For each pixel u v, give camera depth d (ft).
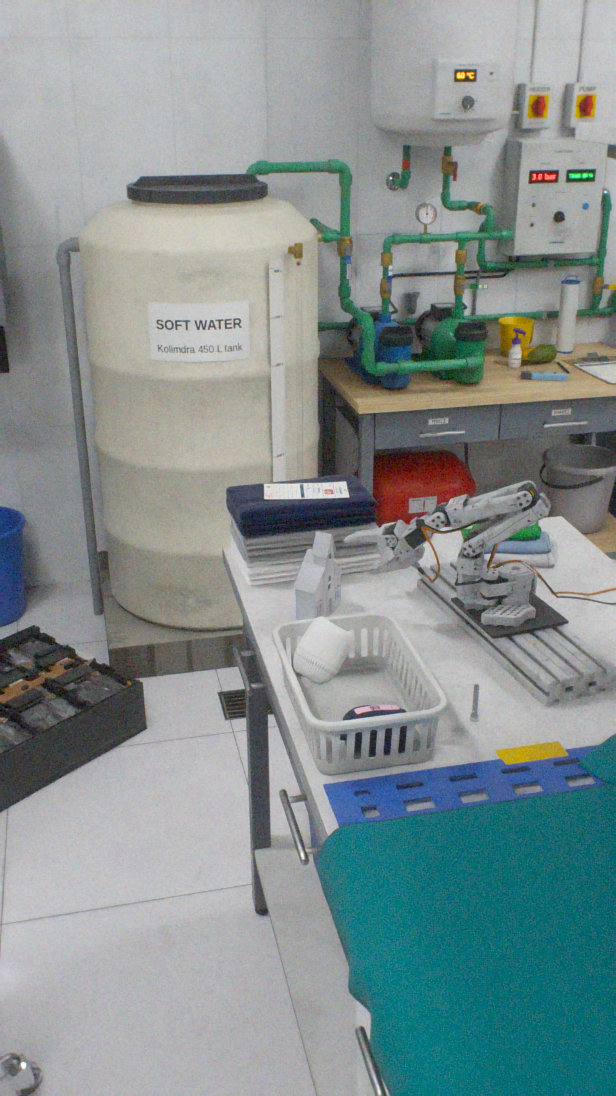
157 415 9.741
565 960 3.448
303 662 4.727
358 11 10.727
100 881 7.962
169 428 9.762
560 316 12.224
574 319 12.211
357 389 10.986
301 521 5.985
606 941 3.522
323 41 10.769
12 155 10.558
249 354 9.557
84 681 9.712
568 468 11.919
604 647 5.426
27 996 6.975
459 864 3.865
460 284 11.030
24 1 10.033
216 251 9.089
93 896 7.817
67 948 7.355
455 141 10.297
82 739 9.193
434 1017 3.226
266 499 6.077
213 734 9.718
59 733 8.964
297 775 5.208
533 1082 3.032
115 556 10.866
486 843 3.970
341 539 6.080
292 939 6.602
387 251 10.789
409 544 5.309
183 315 9.288
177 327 9.338
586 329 12.761
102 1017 6.819
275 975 7.132
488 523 5.300
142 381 9.639
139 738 9.663
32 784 8.891
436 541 6.648
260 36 10.618
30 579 12.479
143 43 10.408
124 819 8.619
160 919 7.604
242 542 5.973
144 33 10.373
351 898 3.724
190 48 10.520
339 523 6.054
